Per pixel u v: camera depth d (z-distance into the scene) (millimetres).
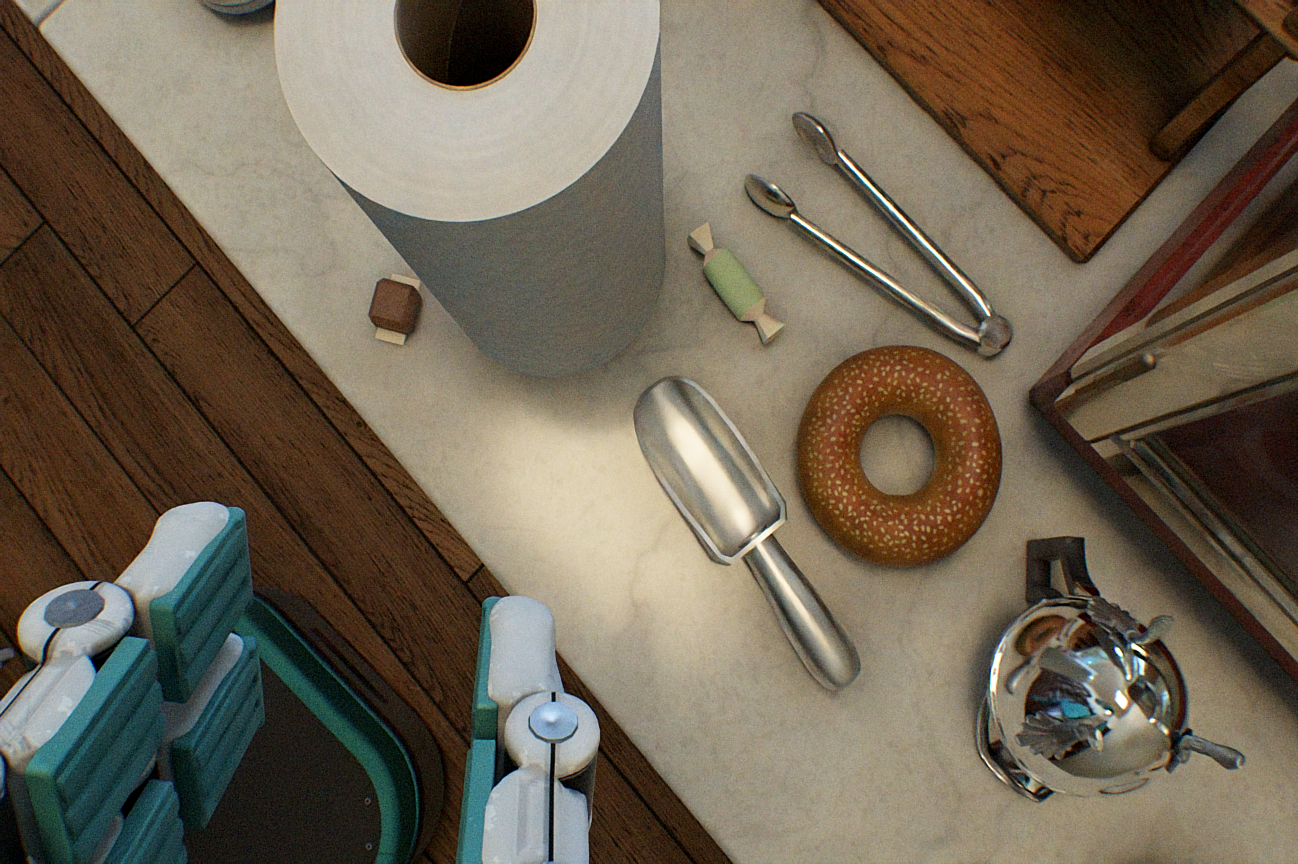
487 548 514
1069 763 397
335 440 1447
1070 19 526
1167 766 394
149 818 146
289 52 307
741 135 538
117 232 1505
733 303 511
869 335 520
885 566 504
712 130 539
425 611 1408
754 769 494
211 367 1470
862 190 520
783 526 509
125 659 136
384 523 1427
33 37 1554
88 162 1522
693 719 498
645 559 510
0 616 1435
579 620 507
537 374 518
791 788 492
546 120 300
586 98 300
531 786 142
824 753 493
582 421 521
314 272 538
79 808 125
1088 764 391
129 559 1437
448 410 525
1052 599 445
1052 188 514
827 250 516
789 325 523
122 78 559
